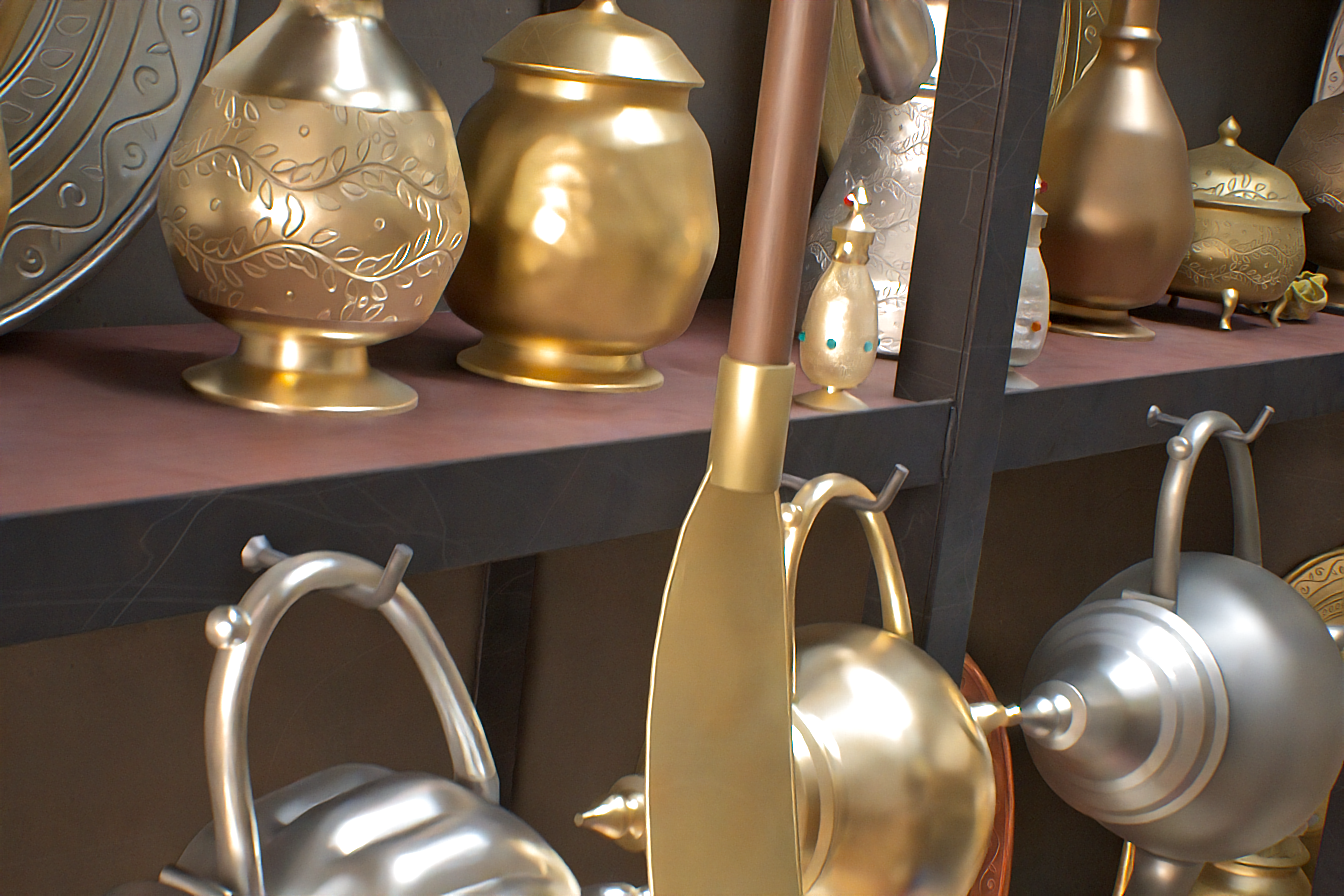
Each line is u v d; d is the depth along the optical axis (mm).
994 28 761
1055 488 1332
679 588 525
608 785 1042
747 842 534
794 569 659
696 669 529
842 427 731
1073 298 1037
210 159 628
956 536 800
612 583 1010
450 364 757
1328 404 1062
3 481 524
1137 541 1439
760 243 509
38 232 681
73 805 791
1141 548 1446
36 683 766
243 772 497
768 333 513
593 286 717
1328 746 885
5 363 666
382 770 567
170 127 714
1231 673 869
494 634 945
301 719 872
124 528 504
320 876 517
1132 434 902
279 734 864
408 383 712
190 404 638
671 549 1040
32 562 486
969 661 1270
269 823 535
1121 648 854
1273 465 1547
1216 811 879
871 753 665
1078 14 1185
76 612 499
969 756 681
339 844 523
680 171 726
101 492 525
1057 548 1351
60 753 781
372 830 529
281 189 620
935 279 785
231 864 506
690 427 695
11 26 566
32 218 680
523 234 713
